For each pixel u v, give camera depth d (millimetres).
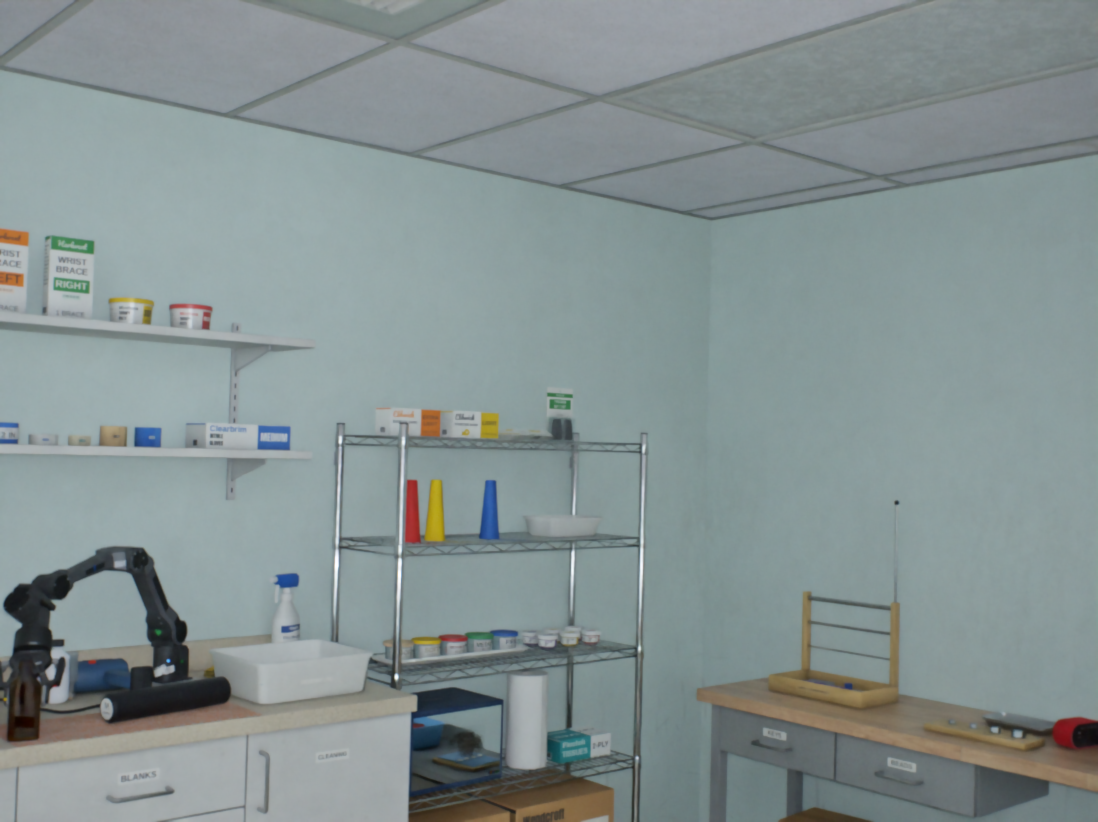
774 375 4432
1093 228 3561
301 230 3550
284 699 2920
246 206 3438
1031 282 3699
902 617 3988
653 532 4475
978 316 3828
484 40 2729
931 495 3926
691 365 4616
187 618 3312
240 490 3417
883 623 4041
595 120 3354
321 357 3588
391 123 3441
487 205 3993
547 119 3358
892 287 4070
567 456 4207
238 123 3425
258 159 3463
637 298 4434
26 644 2550
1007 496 3728
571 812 3747
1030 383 3688
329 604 3596
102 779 2560
